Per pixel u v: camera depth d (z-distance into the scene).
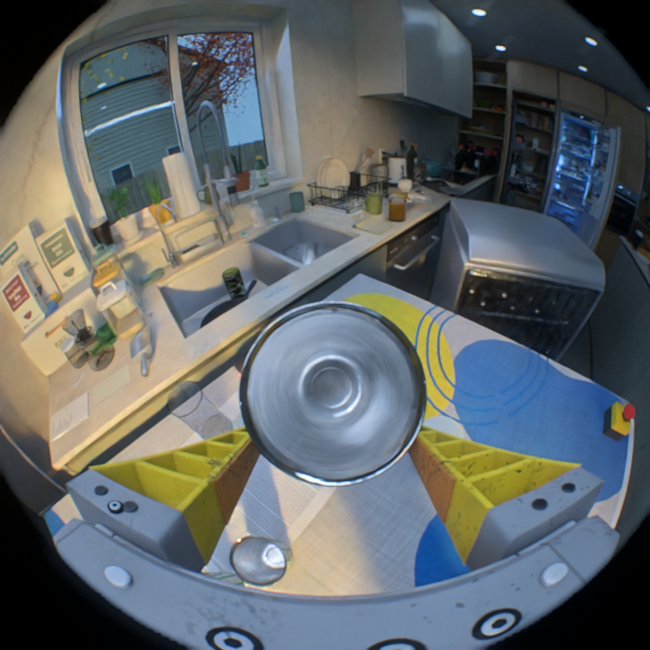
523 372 0.473
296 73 0.900
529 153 2.279
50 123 0.256
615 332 0.961
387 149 1.688
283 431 0.115
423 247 1.319
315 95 1.046
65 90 0.255
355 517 0.298
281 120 1.120
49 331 0.407
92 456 0.332
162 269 0.849
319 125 1.167
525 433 0.360
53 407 0.343
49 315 0.408
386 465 0.085
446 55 1.131
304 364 0.185
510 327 0.957
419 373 0.098
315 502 0.321
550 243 0.778
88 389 0.416
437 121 2.071
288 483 0.348
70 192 0.468
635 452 0.323
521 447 0.341
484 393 0.451
